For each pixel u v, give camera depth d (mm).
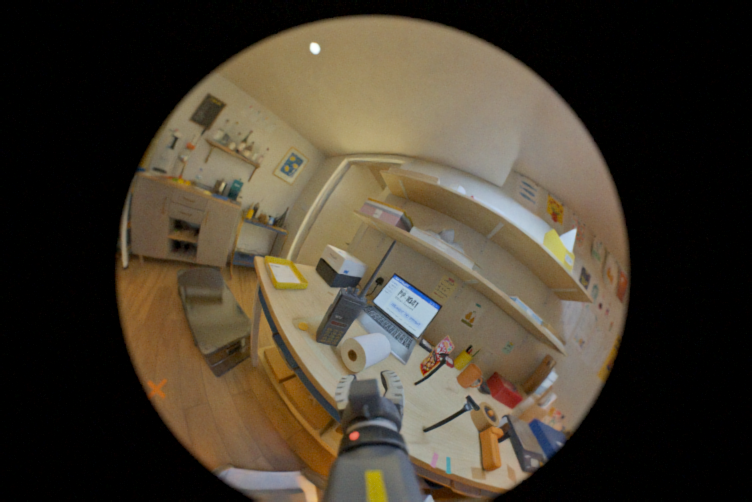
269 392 476
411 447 99
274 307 290
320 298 482
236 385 346
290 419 391
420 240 534
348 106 479
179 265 430
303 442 285
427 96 253
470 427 143
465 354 468
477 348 544
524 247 369
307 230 1487
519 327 430
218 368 297
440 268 715
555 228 304
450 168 709
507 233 414
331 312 267
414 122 479
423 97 269
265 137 701
